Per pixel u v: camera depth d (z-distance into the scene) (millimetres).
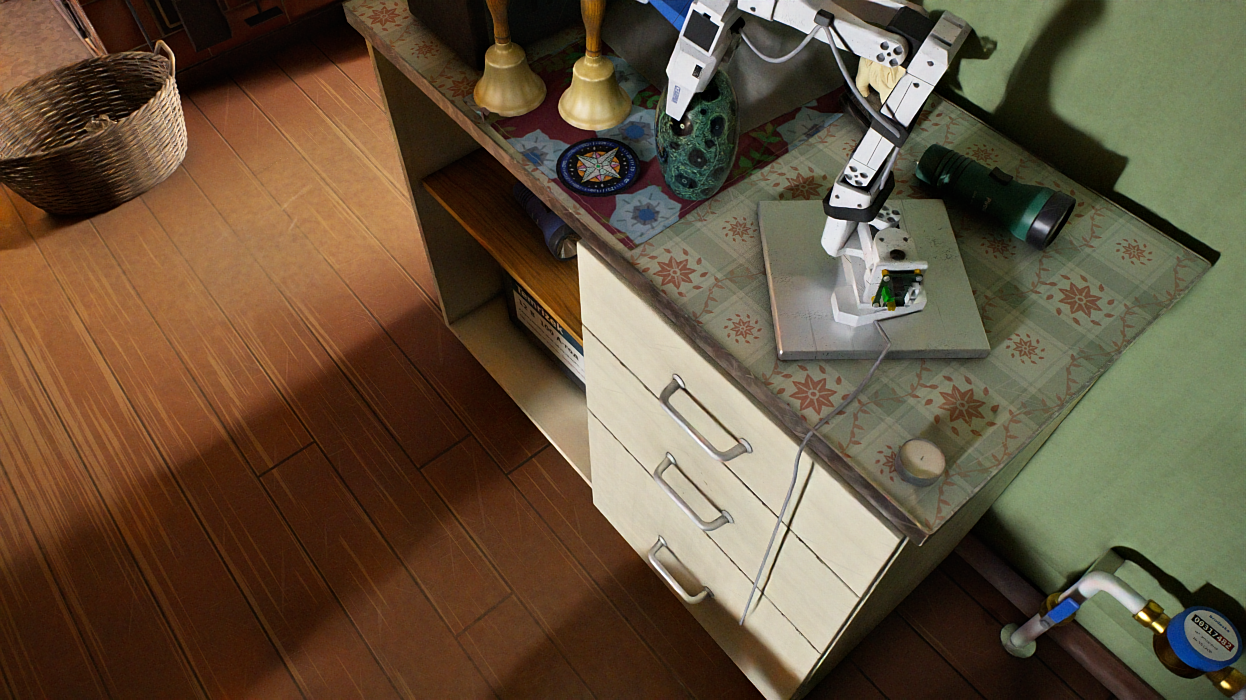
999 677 1337
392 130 1237
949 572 1435
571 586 1422
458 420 1605
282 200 1935
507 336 1598
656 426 989
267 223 1894
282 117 2098
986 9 898
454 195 1302
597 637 1374
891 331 767
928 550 998
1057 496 1215
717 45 685
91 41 2069
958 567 1440
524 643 1368
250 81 2177
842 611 859
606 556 1452
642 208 872
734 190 888
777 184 893
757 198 881
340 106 2121
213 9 2039
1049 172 902
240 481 1533
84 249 1851
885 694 1323
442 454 1564
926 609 1399
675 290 812
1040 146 935
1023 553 1347
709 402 840
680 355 834
